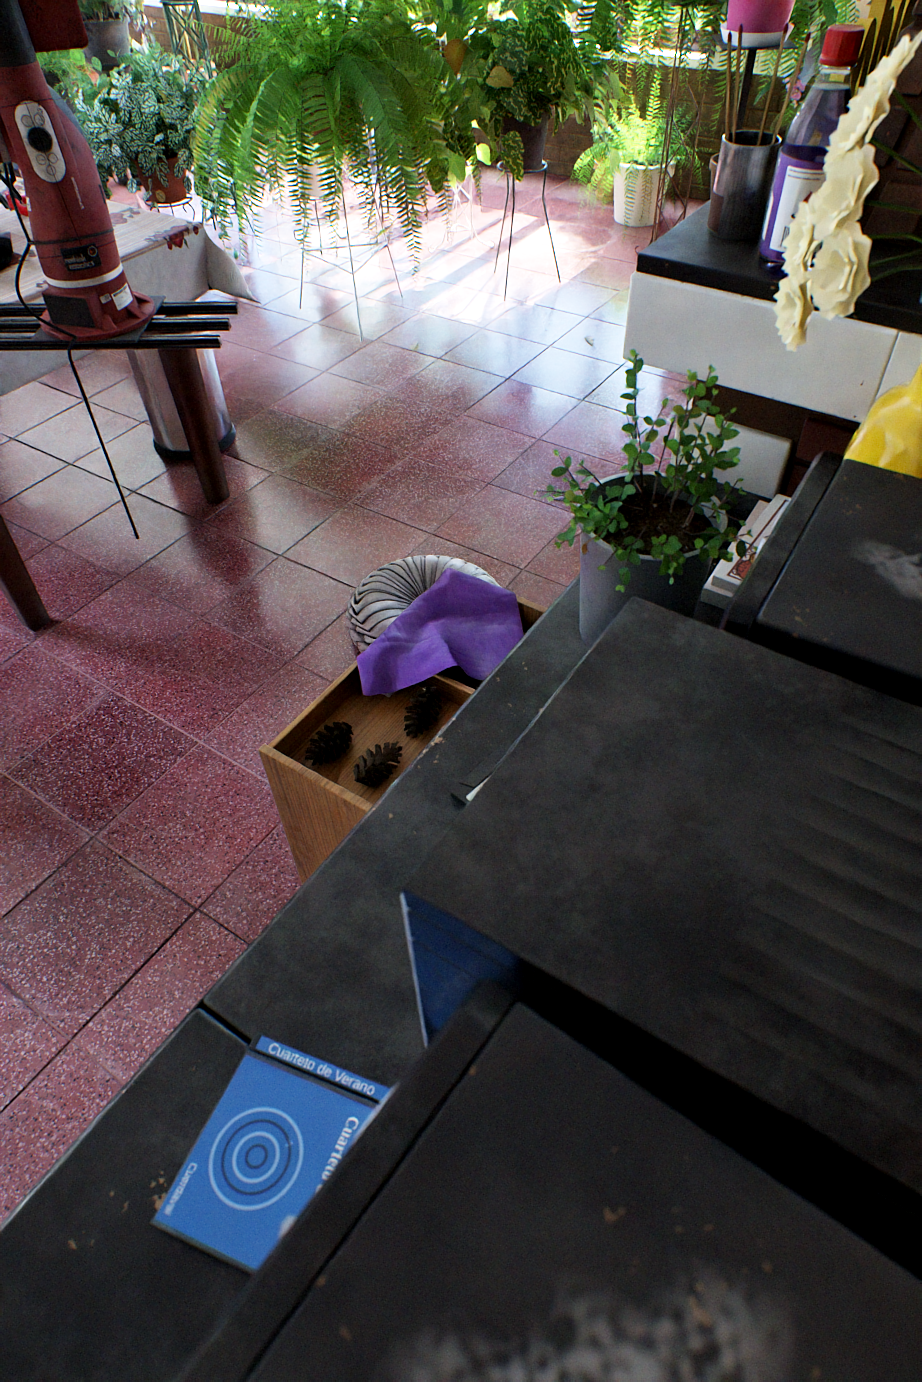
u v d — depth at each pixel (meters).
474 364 3.114
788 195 0.878
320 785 1.248
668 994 0.378
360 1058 0.665
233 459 2.710
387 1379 0.289
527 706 0.914
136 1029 1.468
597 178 4.268
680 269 0.976
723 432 0.726
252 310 3.486
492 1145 0.338
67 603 2.247
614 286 3.572
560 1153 0.335
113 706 1.990
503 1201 0.324
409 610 1.514
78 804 1.799
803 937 0.395
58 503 2.566
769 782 0.457
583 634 0.973
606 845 0.432
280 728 1.932
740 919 0.402
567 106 3.173
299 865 1.531
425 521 2.456
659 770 0.464
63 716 1.972
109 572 2.332
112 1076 1.417
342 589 2.258
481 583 1.544
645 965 0.388
